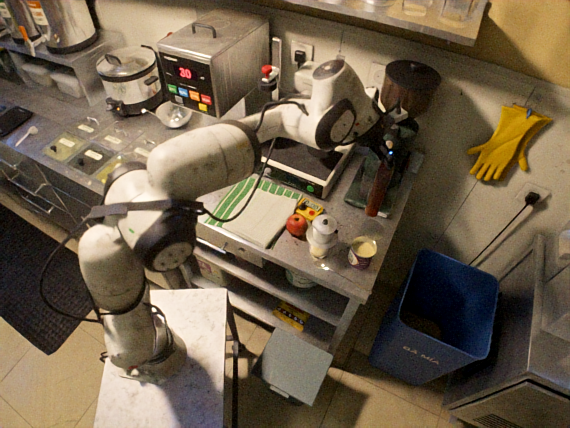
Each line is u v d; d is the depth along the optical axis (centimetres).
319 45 114.8
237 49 102.1
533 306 104.1
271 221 113.5
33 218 222.0
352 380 164.4
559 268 102.7
